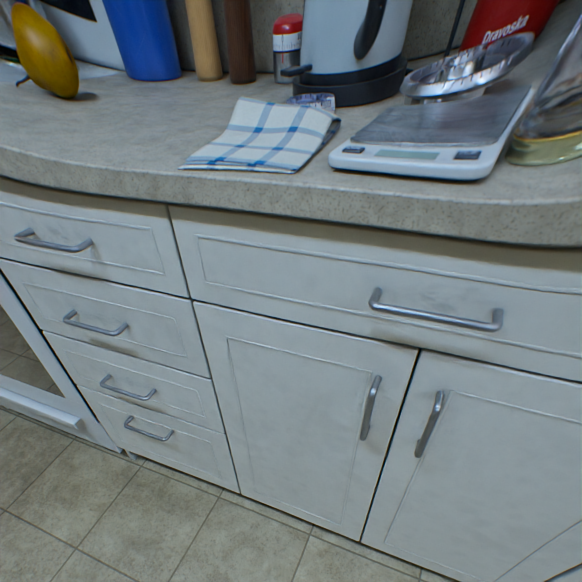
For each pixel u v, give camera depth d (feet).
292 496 2.967
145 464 4.096
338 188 1.163
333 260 1.388
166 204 1.538
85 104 2.187
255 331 1.818
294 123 1.481
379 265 1.328
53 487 3.965
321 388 1.910
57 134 1.770
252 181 1.259
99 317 2.304
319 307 1.561
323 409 2.025
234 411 2.425
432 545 2.581
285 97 2.170
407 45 2.370
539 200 0.991
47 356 2.971
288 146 1.401
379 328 1.512
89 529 3.620
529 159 1.131
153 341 2.244
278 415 2.246
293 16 2.298
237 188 1.295
